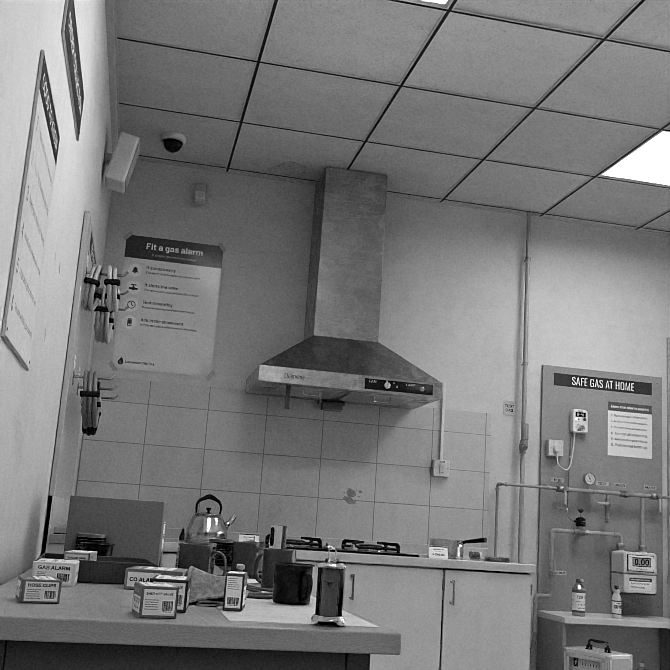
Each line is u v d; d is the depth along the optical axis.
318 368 4.361
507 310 5.161
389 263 5.057
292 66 3.746
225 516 4.614
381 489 4.812
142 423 4.607
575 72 3.653
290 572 1.887
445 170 4.725
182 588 1.607
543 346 5.169
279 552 2.240
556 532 4.904
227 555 2.794
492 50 3.530
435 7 3.258
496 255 5.207
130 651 1.460
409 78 3.791
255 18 3.418
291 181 5.003
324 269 4.654
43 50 1.799
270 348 4.826
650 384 5.249
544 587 4.897
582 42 3.432
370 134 4.340
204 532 4.259
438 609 4.182
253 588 2.204
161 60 3.780
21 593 1.595
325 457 4.778
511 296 5.181
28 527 2.522
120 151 3.891
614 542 5.029
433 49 3.551
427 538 4.819
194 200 4.805
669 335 5.355
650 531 5.087
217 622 1.490
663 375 5.300
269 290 4.881
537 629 4.780
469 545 4.861
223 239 4.877
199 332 4.757
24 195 1.748
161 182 4.859
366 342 4.623
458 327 5.078
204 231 4.862
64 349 3.024
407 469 4.862
